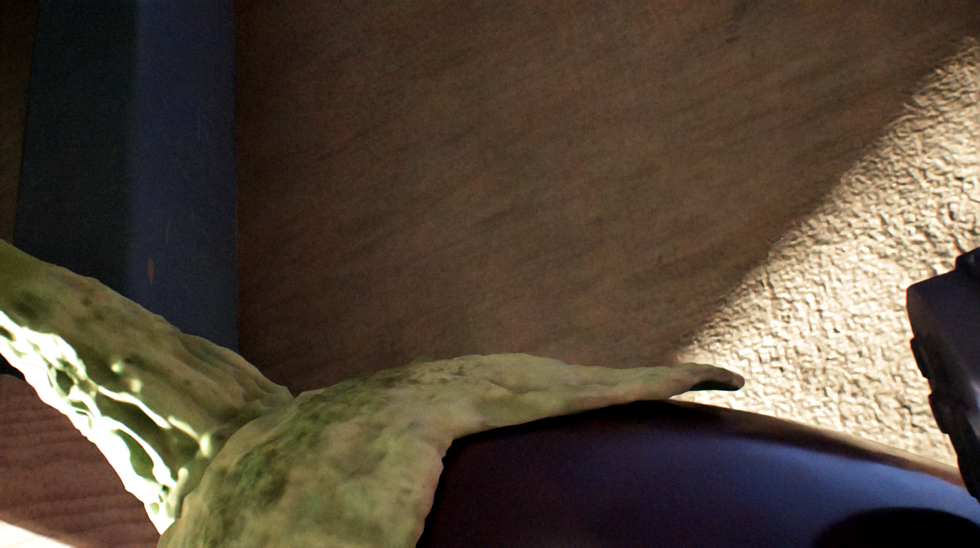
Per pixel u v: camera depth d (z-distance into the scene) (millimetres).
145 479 95
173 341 97
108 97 472
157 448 94
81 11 509
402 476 80
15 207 653
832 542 75
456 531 78
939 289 73
